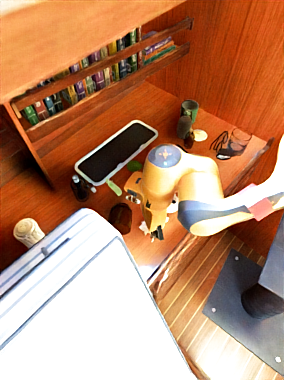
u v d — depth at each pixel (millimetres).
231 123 1108
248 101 983
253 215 433
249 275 1443
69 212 829
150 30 1148
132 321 403
